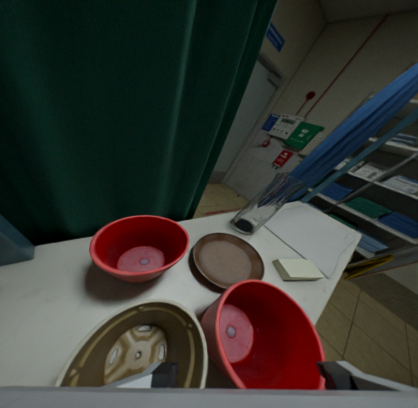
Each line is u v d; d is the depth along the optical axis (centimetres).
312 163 50.2
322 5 140.3
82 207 21.0
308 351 13.4
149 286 20.6
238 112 194.6
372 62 139.2
